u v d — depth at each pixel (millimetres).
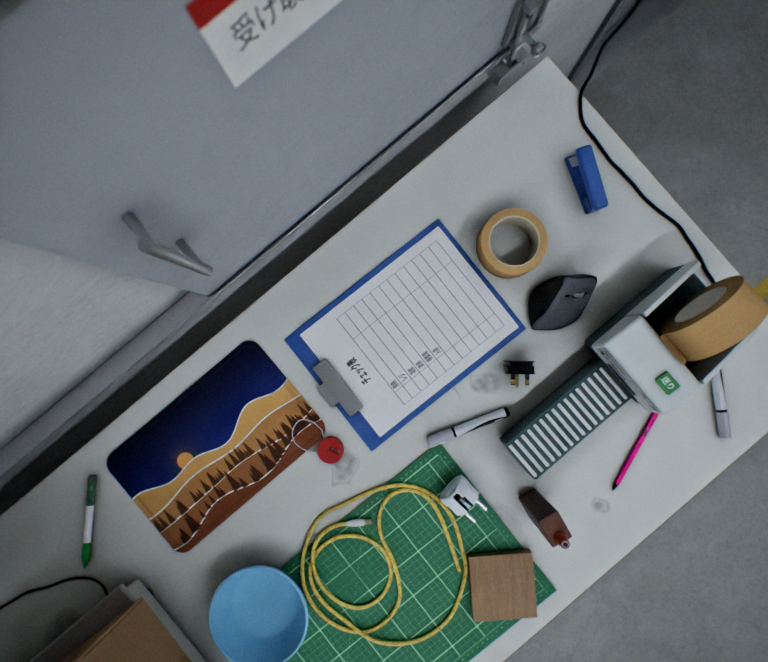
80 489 855
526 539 849
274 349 862
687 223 865
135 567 851
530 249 865
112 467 854
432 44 608
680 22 1692
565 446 795
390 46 542
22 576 851
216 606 798
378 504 849
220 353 862
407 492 849
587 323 861
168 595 849
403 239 867
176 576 850
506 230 867
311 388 859
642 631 1627
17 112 298
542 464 796
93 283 579
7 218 361
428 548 846
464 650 840
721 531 1636
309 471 854
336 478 854
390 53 554
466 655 840
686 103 1683
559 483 852
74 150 353
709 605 1628
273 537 851
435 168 871
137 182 431
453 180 870
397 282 861
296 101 501
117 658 667
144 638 726
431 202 869
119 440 858
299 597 810
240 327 863
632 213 866
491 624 842
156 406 859
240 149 502
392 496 844
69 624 848
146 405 859
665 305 801
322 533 842
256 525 852
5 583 851
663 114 1682
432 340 857
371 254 866
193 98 394
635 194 868
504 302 859
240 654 794
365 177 945
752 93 1683
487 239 816
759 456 1643
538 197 868
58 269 510
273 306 864
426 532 847
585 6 1027
